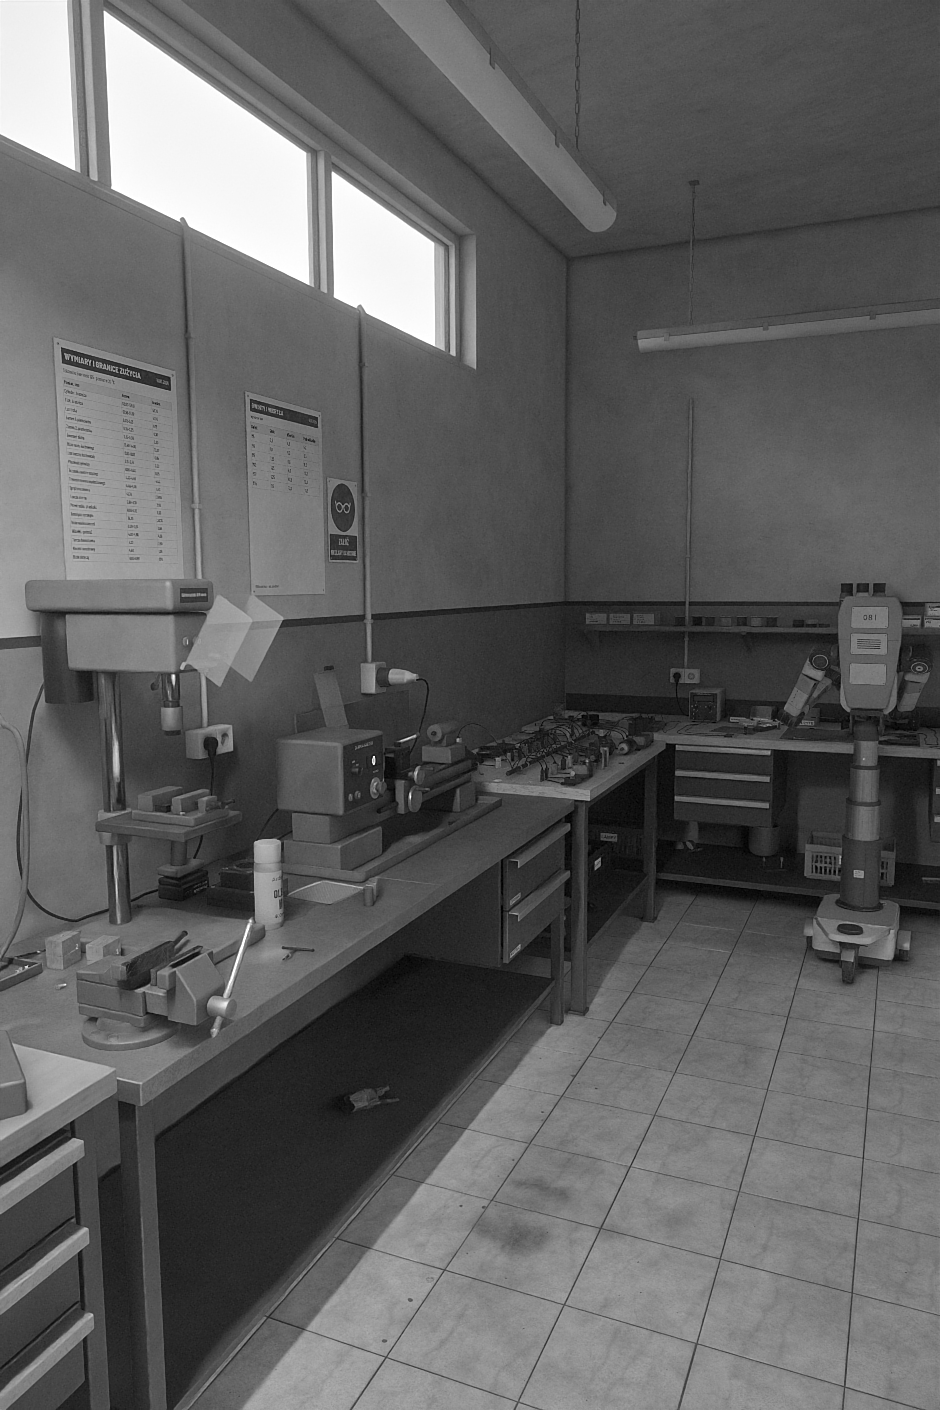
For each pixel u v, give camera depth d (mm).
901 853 5241
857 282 5019
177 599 2054
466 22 2015
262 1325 2256
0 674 2209
